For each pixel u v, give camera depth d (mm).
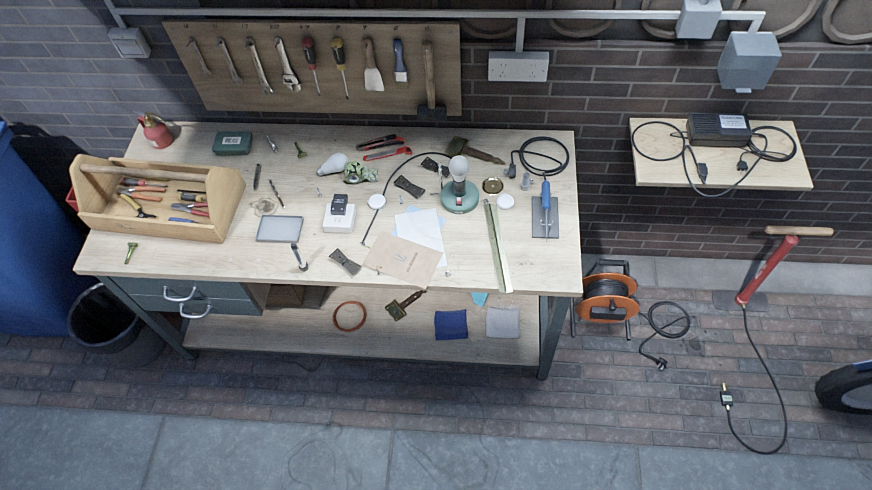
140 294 1989
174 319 2605
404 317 2381
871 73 1735
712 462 2190
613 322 2499
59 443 2343
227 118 2106
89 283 2570
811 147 2007
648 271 2617
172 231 1821
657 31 1675
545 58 1740
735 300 2510
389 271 1757
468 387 2386
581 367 2407
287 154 2019
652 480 2168
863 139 1958
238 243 1838
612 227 2489
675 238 2522
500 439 2269
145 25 1788
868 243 2447
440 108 1905
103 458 2304
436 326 2344
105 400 2427
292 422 2346
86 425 2376
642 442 2238
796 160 1828
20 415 2411
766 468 2170
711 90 1833
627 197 2311
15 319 2388
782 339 2424
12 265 2107
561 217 1831
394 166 1969
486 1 1647
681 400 2318
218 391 2424
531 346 2291
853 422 2241
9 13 1789
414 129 2051
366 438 2295
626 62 1768
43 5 1755
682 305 2524
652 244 2574
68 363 2521
